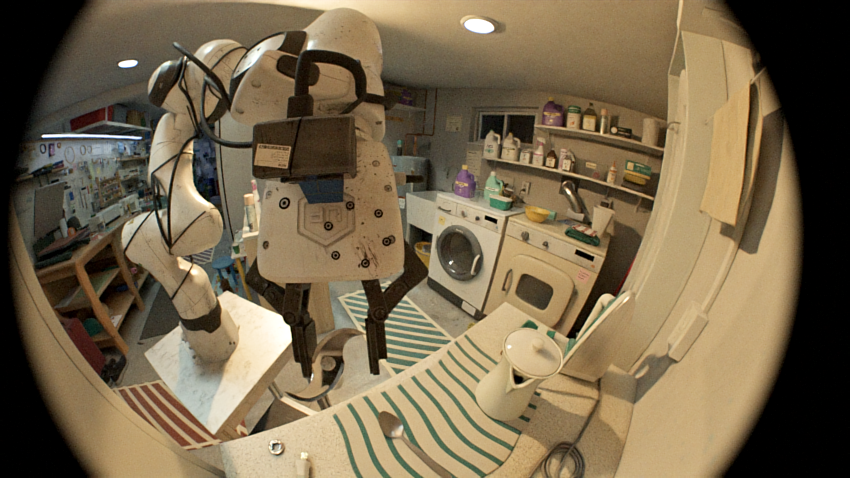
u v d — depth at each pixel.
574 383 0.389
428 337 1.634
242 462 0.198
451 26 0.828
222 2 0.416
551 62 0.907
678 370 0.183
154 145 0.262
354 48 0.149
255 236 1.069
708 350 0.120
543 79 1.226
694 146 0.231
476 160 2.307
